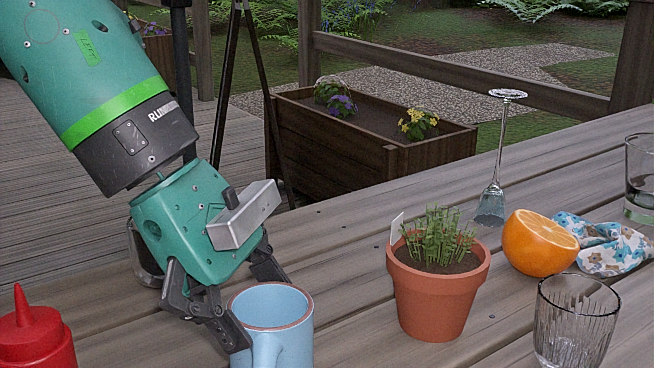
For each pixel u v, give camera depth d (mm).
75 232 2530
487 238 932
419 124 2358
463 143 2353
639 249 854
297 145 2740
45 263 2301
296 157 2770
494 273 838
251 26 2010
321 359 670
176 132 529
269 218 988
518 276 832
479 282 661
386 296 791
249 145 3537
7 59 502
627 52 1850
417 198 1065
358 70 5231
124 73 508
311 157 2669
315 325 730
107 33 508
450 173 1173
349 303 769
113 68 503
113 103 501
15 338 417
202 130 3784
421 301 669
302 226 963
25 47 488
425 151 2237
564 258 779
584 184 1129
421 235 708
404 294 682
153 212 522
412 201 1053
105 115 500
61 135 519
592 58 5377
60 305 760
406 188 1105
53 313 444
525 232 785
